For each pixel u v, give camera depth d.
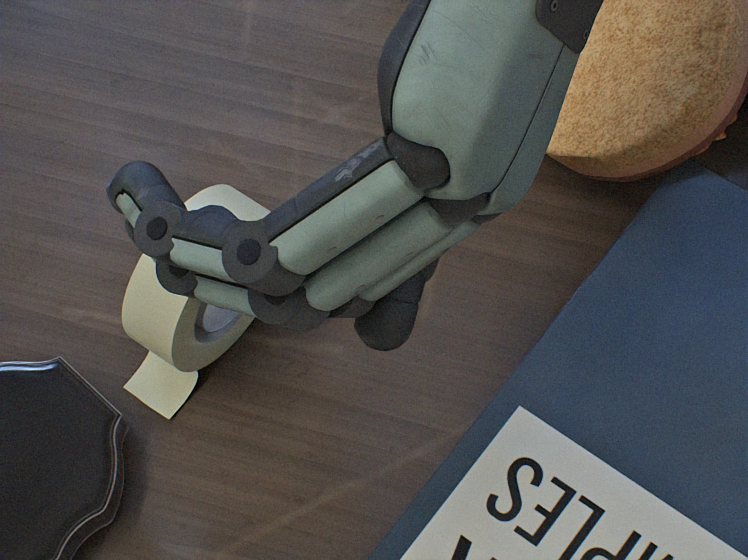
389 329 0.412
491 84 0.342
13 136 0.523
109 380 0.481
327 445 0.468
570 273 0.491
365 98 0.524
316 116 0.522
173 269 0.389
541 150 0.378
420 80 0.338
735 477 0.433
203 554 0.455
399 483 0.462
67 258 0.501
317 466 0.465
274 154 0.516
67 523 0.446
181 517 0.460
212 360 0.477
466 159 0.346
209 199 0.449
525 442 0.440
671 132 0.462
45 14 0.546
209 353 0.472
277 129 0.520
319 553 0.453
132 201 0.377
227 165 0.515
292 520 0.458
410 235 0.365
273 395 0.476
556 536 0.427
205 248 0.364
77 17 0.545
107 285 0.496
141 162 0.382
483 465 0.438
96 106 0.527
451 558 0.426
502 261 0.494
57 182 0.514
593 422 0.442
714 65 0.456
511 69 0.345
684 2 0.470
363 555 0.452
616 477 0.434
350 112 0.522
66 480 0.451
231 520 0.459
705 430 0.439
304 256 0.355
